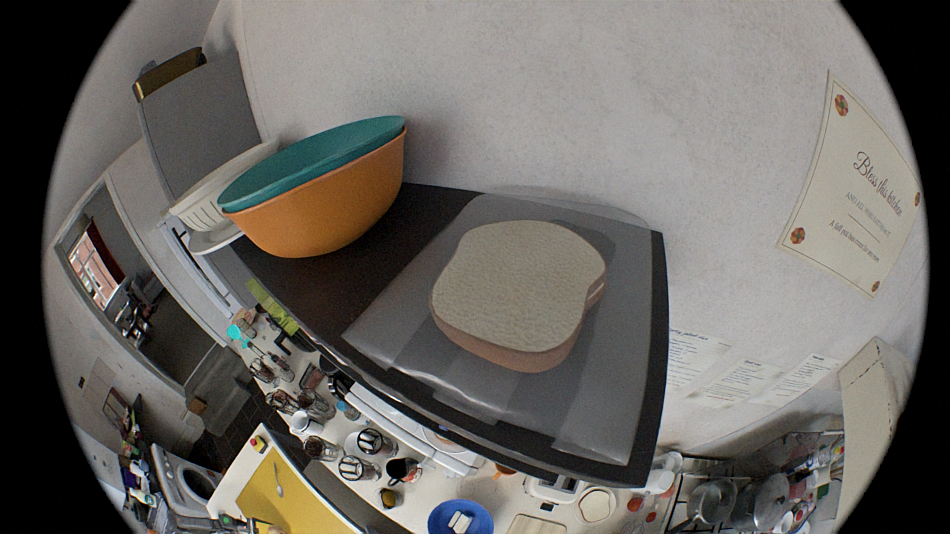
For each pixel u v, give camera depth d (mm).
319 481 1017
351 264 224
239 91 350
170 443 673
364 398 654
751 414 315
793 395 216
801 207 114
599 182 234
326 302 190
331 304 188
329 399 875
